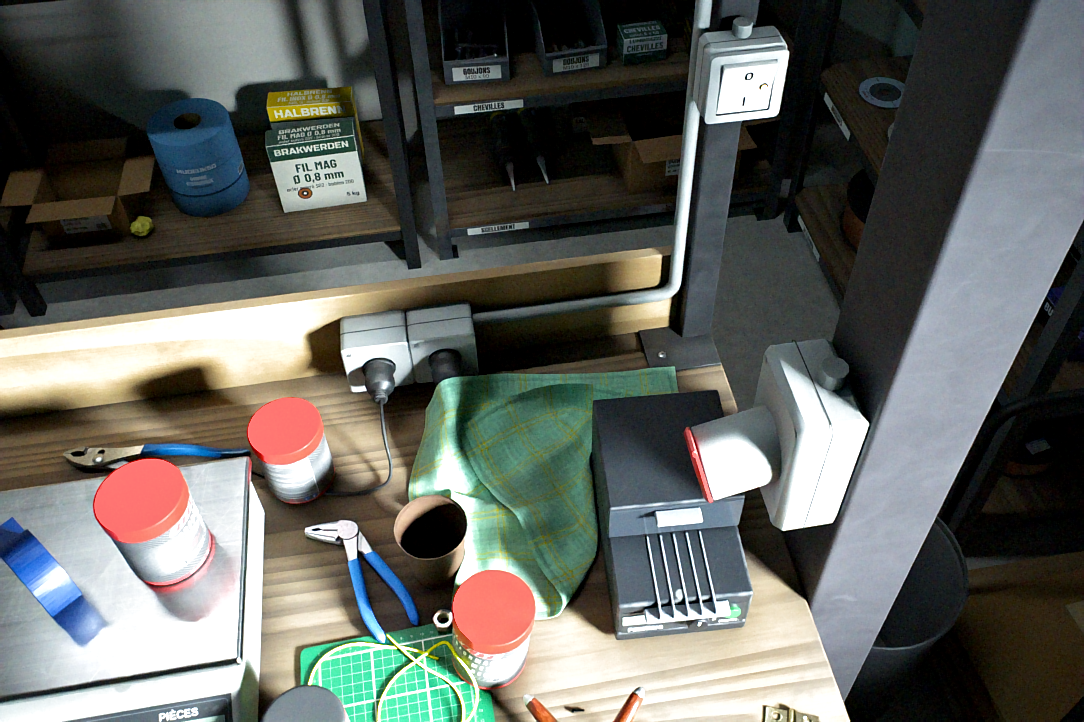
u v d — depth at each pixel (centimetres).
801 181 266.7
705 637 100.0
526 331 123.2
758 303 256.4
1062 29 54.2
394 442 115.8
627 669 97.8
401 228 254.0
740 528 108.2
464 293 116.5
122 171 255.6
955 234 64.7
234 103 273.4
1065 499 203.5
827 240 254.4
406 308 116.6
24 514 96.7
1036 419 175.1
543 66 236.0
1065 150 60.9
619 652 99.0
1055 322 157.7
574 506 109.8
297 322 115.2
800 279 262.1
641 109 271.7
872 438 81.2
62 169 252.4
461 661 93.4
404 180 243.0
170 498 86.7
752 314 253.9
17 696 85.0
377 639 98.8
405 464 113.8
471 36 245.6
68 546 94.4
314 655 98.5
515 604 92.0
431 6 257.7
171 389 119.6
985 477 186.3
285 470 105.0
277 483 107.2
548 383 121.4
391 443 115.8
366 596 101.8
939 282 68.0
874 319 77.2
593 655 98.8
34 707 86.7
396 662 98.0
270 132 245.2
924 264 68.0
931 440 82.8
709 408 102.1
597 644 99.5
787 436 82.5
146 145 278.2
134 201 255.3
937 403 78.9
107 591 91.3
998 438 179.2
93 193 259.1
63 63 256.4
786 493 85.8
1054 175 62.3
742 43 92.0
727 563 96.8
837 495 86.7
